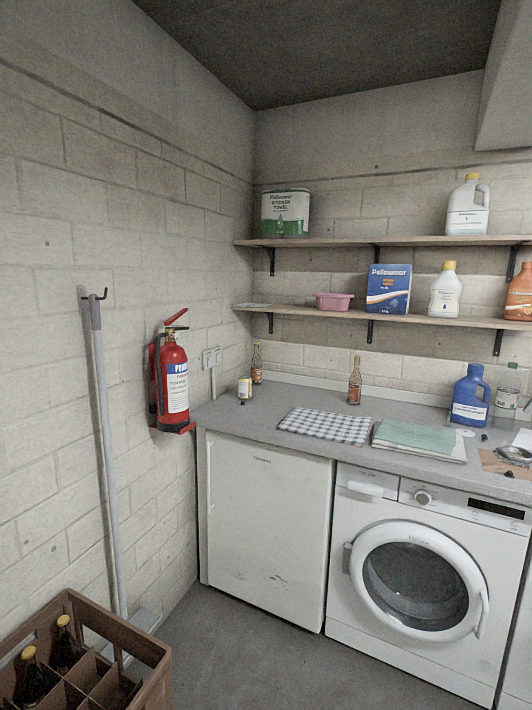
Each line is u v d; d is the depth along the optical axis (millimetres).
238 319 1839
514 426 1447
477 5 1033
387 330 1688
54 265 917
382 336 1703
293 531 1407
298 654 1421
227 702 1259
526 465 1141
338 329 1788
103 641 1227
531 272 1331
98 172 1002
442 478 1095
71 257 957
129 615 1333
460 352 1574
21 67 796
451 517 1163
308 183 1710
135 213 1140
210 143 1455
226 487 1511
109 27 982
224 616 1571
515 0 703
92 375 1061
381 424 1360
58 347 953
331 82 1469
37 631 973
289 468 1357
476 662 1224
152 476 1362
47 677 992
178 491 1529
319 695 1285
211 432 1488
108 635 990
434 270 1554
